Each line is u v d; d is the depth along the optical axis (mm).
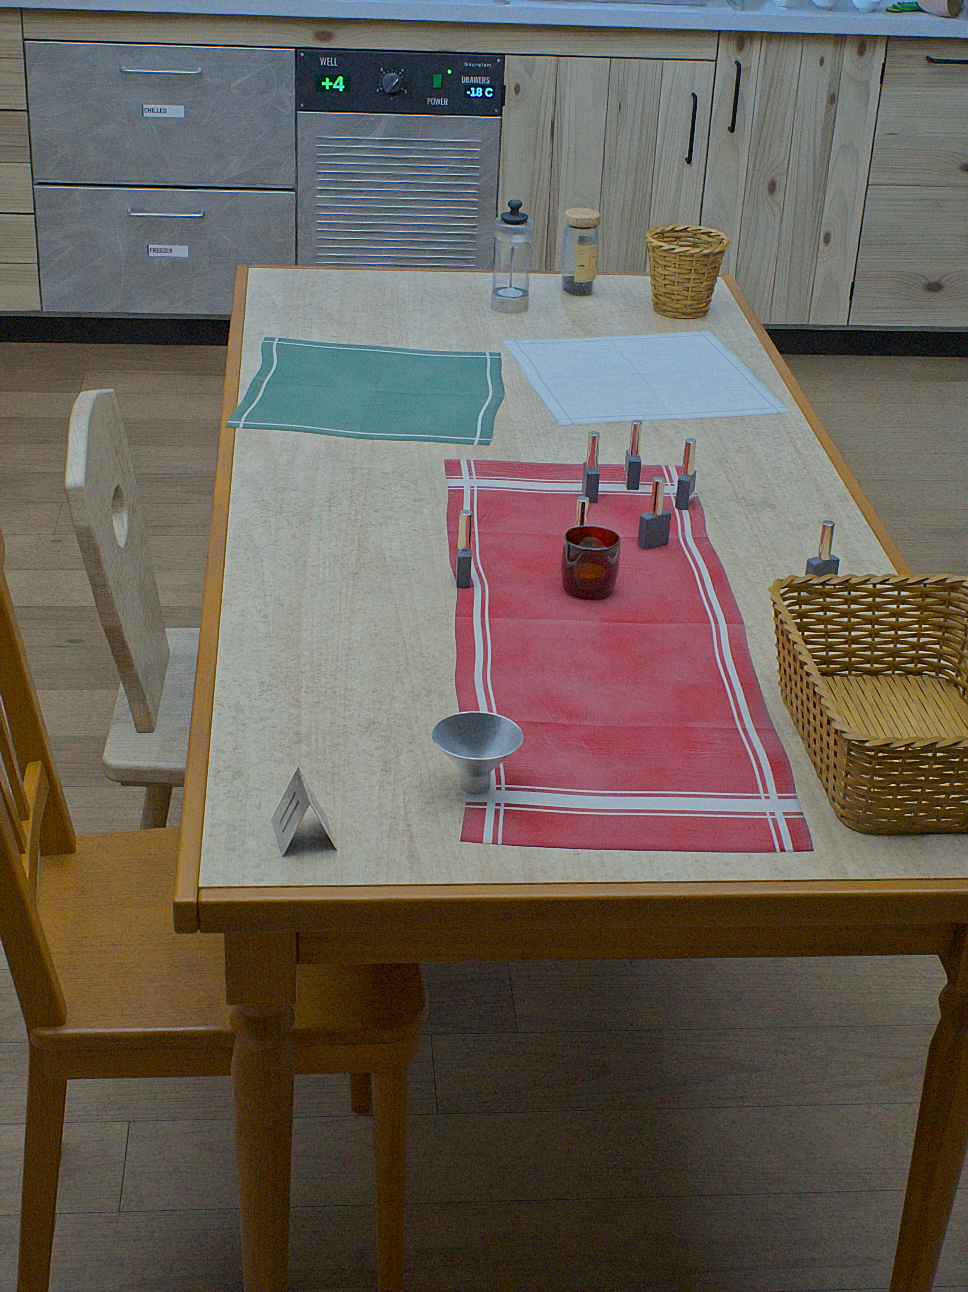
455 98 4718
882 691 2067
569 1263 2342
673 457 2621
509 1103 2583
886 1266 2362
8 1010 2701
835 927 1854
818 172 4885
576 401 2784
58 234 4796
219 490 2458
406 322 3047
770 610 2238
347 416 2693
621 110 4767
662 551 2360
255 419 2667
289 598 2207
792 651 1953
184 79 4642
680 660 2121
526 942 1831
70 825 2254
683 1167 2494
